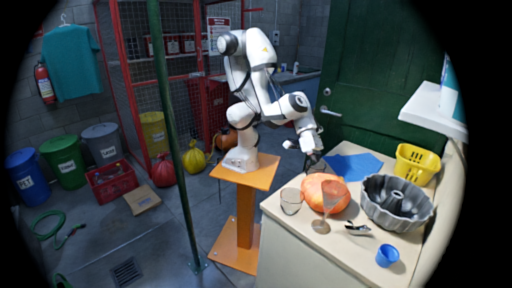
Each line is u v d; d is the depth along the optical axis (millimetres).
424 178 792
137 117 1951
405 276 496
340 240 627
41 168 2110
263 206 767
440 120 314
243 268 1400
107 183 1904
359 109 1234
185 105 3168
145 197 2004
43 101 1840
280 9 3725
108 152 2224
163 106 813
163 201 2003
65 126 2156
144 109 2749
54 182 2226
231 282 1329
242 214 1353
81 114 2234
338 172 944
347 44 1138
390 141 1202
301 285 768
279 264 834
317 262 654
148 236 1641
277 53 4148
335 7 1075
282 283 872
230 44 832
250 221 1359
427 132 1034
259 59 787
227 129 2578
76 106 2170
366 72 1138
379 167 954
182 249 1545
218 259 1462
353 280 559
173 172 2131
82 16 1855
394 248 537
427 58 903
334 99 1307
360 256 572
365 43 1076
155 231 1688
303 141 811
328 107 1353
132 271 1479
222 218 1817
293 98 763
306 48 4411
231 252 1512
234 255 1490
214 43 2207
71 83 1808
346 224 681
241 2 2247
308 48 4377
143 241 1597
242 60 950
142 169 2480
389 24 959
